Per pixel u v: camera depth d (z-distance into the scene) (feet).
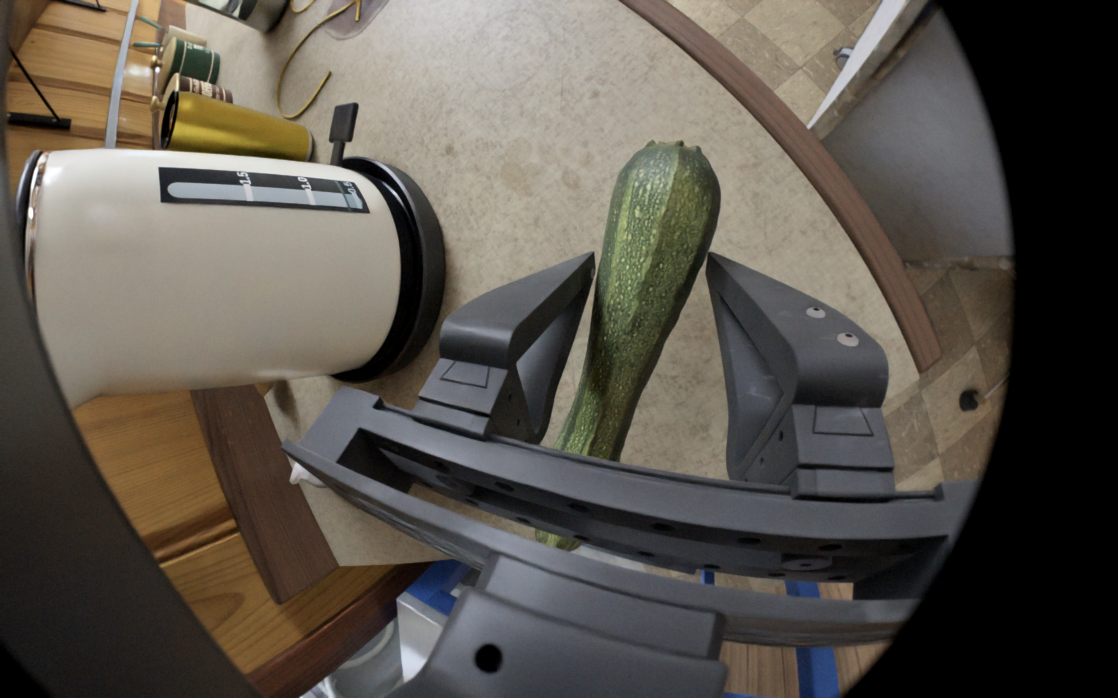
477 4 0.679
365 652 2.647
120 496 0.796
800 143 0.369
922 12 0.348
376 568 1.244
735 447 0.239
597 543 0.220
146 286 0.364
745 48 2.273
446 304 0.765
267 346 0.520
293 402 1.182
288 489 1.168
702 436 0.473
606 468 0.187
